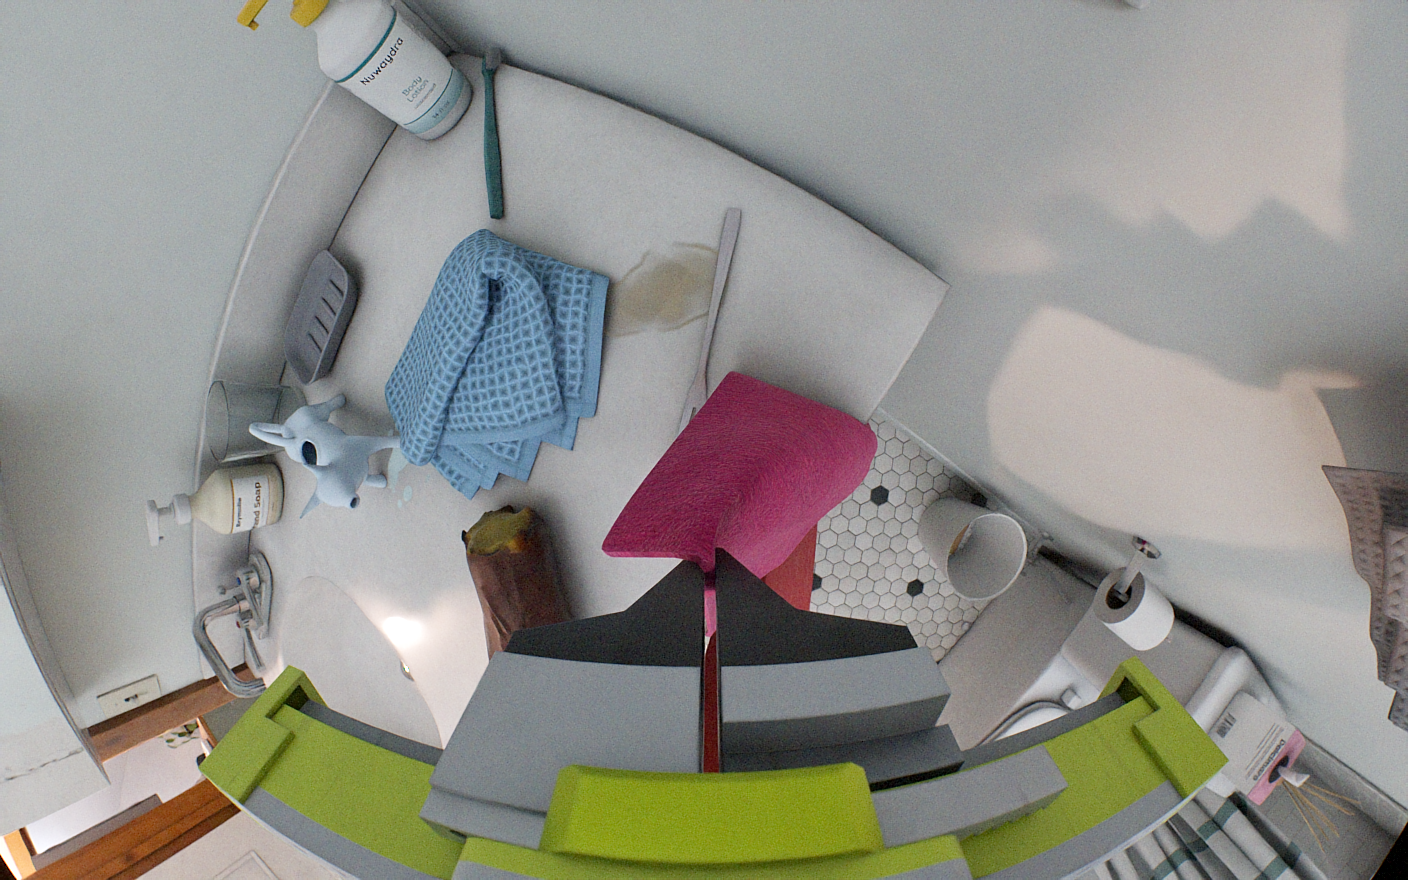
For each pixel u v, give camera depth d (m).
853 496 1.073
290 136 0.236
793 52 0.150
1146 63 0.052
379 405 0.311
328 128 0.253
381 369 0.310
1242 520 0.141
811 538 1.082
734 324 0.254
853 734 0.053
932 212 0.198
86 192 0.087
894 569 1.049
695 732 0.050
